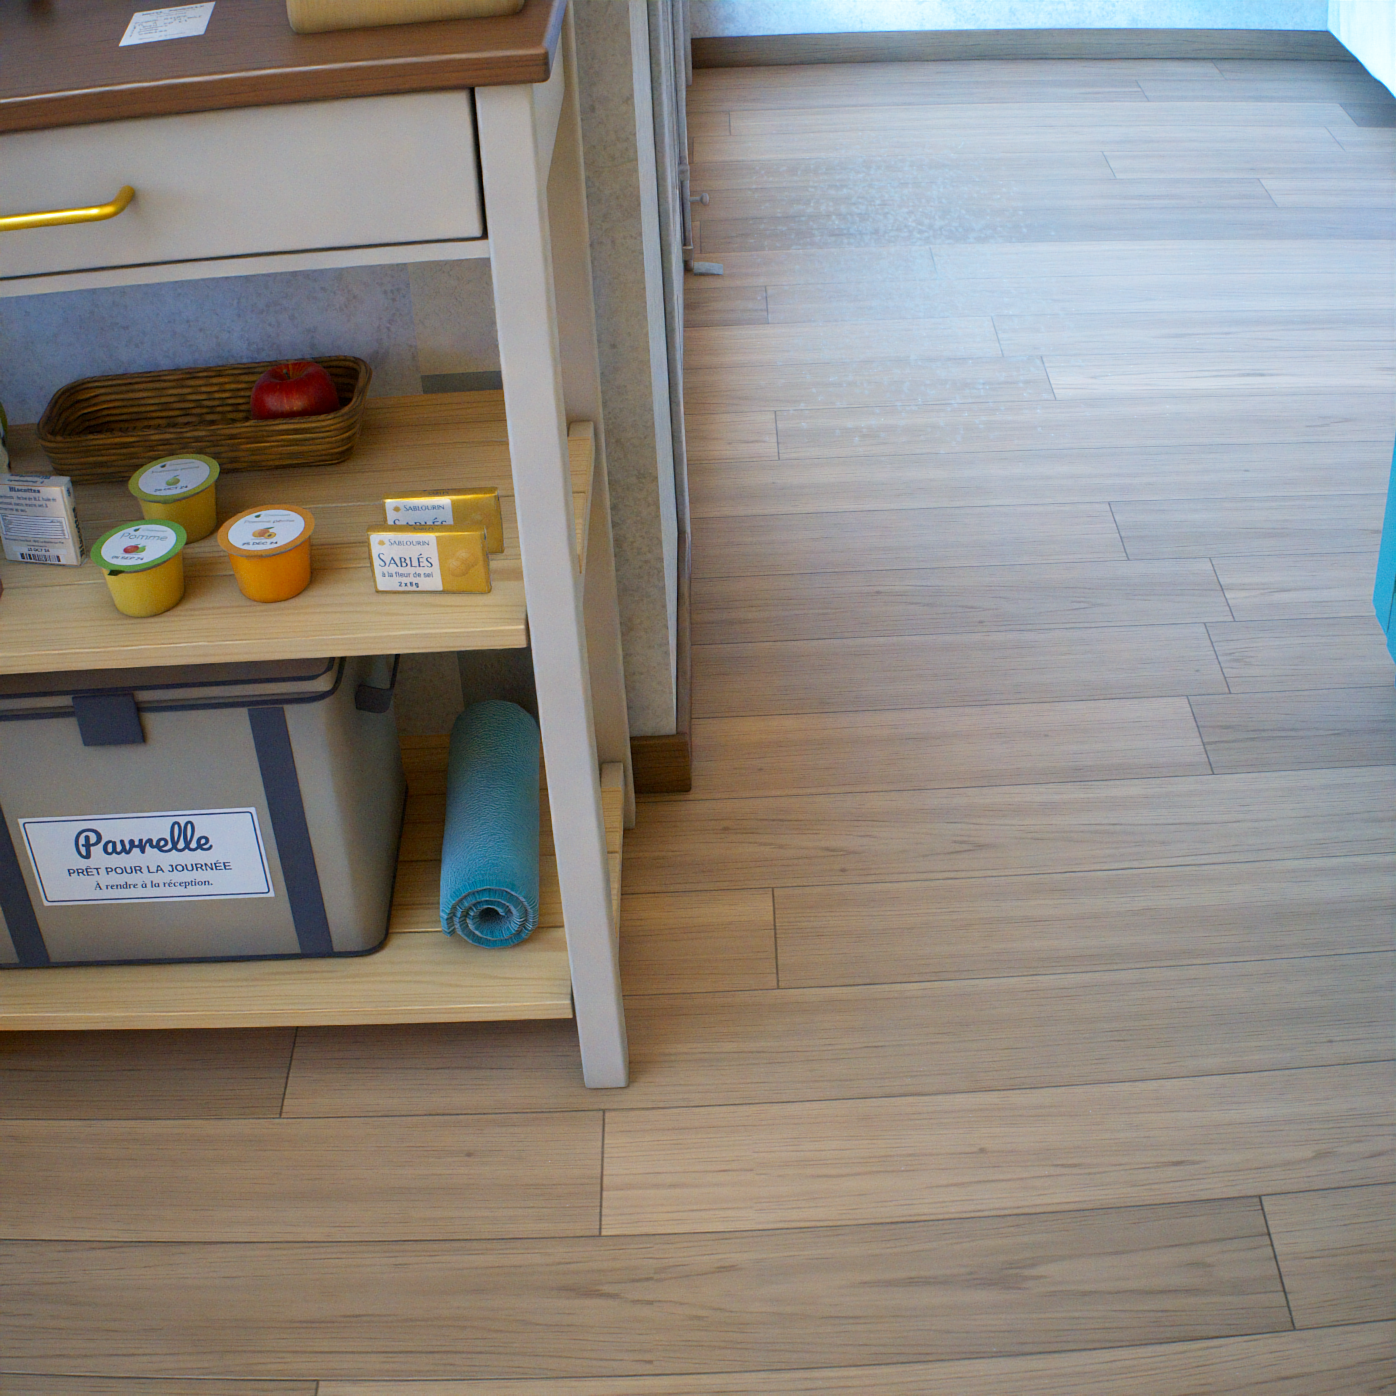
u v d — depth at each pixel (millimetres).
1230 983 1747
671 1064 1688
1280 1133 1600
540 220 1240
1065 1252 1510
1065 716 2077
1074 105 3639
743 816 1958
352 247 1250
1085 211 3202
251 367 1657
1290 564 2309
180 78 1161
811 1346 1445
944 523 2399
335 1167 1596
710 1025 1726
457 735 1798
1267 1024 1703
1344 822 1923
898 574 2309
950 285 2965
